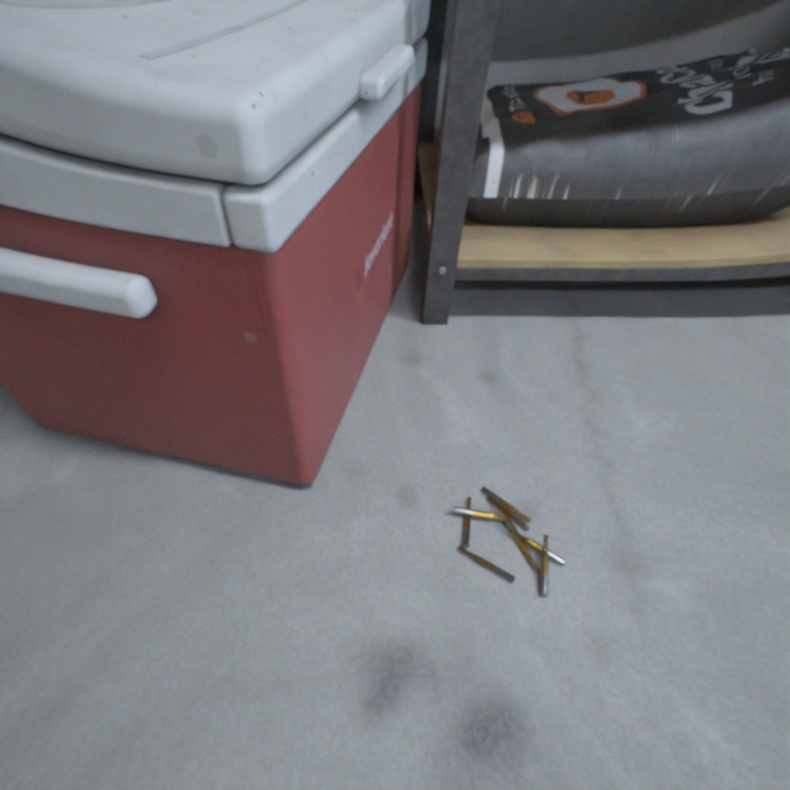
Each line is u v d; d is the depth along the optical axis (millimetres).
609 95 652
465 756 319
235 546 420
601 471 485
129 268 310
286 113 251
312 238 324
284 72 259
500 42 815
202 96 226
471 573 405
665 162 593
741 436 522
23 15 256
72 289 303
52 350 396
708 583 406
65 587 395
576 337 645
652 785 320
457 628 374
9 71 244
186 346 350
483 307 694
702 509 456
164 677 349
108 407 437
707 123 587
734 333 653
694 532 439
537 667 356
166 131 237
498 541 427
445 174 518
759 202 624
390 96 444
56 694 346
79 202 281
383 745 322
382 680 348
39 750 329
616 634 374
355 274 449
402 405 548
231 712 334
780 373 595
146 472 475
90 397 433
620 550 424
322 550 418
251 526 434
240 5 367
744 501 464
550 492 465
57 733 333
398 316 676
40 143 267
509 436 516
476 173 607
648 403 556
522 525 414
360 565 408
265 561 410
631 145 588
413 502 454
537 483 473
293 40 308
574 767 320
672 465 492
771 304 699
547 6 794
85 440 504
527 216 639
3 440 503
